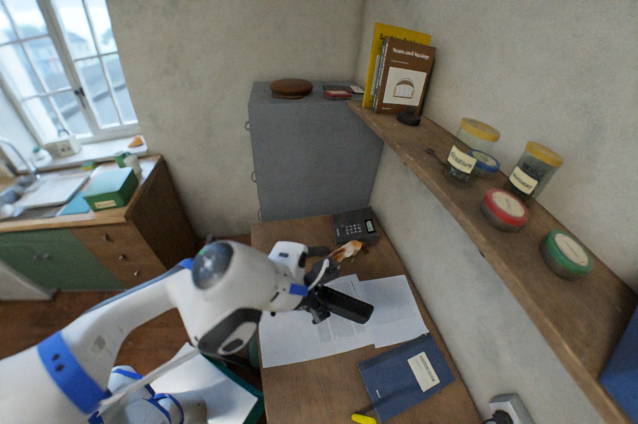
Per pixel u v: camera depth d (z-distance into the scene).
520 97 0.378
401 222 0.959
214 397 0.567
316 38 1.070
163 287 0.282
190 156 1.316
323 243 1.006
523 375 0.360
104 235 0.849
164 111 1.085
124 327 0.224
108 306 0.215
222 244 0.262
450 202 0.345
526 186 0.320
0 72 0.703
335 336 0.677
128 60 0.842
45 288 0.979
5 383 0.088
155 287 0.274
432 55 0.574
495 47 0.406
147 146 1.175
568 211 0.305
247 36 0.975
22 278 0.844
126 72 0.874
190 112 1.142
